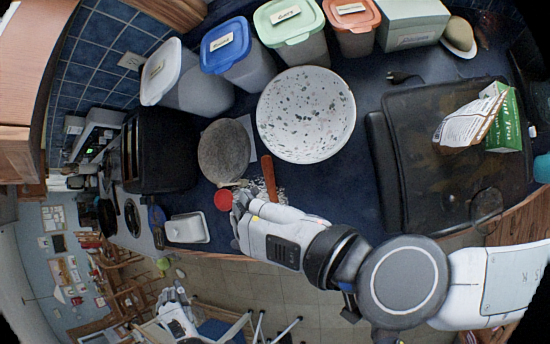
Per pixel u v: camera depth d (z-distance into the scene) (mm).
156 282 2255
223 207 467
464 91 208
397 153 279
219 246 531
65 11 107
